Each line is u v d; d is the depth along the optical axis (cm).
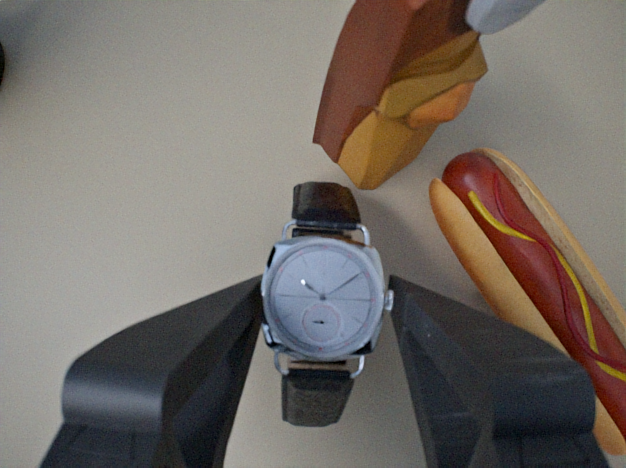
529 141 20.3
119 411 7.0
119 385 7.1
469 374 7.7
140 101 19.8
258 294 13.3
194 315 10.1
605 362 15.4
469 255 16.6
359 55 10.9
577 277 16.3
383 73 10.4
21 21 20.4
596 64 21.4
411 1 7.9
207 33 20.6
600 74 21.2
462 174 16.7
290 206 19.2
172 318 9.8
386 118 13.1
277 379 17.9
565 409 6.7
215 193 19.1
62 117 19.5
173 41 20.4
